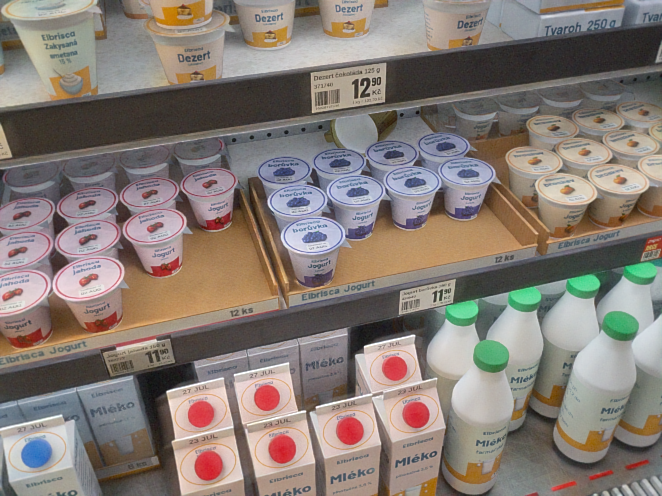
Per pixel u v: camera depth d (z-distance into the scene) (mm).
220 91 557
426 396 783
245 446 842
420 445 790
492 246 855
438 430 782
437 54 594
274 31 663
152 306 776
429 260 835
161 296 790
